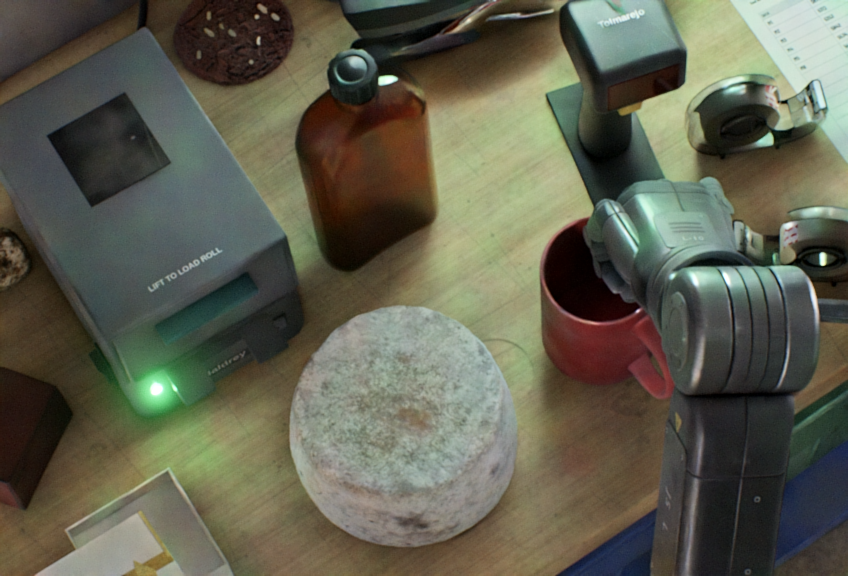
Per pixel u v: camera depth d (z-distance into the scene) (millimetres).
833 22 1627
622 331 1437
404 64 1639
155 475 1467
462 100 1621
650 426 1495
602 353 1462
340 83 1384
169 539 1460
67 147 1456
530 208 1577
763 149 1584
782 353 1161
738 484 1195
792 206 1562
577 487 1479
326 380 1425
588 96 1431
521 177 1589
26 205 1439
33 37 1649
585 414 1502
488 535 1468
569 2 1433
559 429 1498
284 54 1644
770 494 1201
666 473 1230
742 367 1161
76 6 1651
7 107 1474
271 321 1476
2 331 1563
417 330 1435
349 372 1425
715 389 1173
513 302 1544
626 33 1411
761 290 1164
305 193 1596
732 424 1180
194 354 1470
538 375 1518
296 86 1637
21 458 1463
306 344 1541
